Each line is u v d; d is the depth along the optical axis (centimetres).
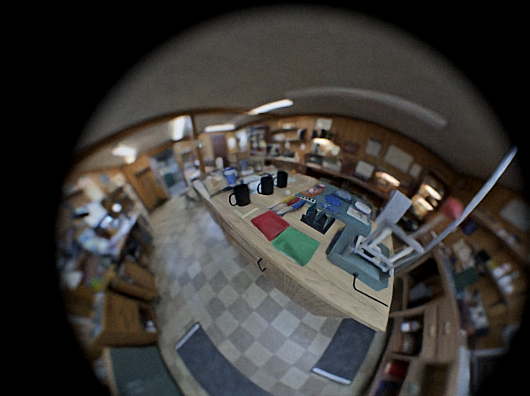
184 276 91.8
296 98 82.6
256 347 64.7
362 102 51.1
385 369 33.1
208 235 141.1
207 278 99.5
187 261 106.0
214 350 51.1
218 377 31.9
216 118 117.8
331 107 97.4
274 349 66.1
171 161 258.1
